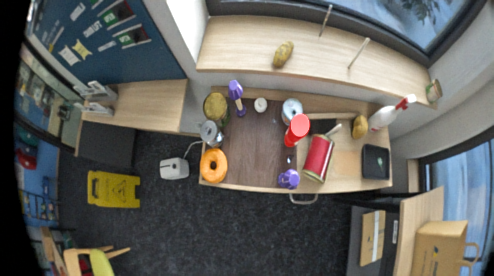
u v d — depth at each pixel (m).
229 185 0.520
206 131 0.458
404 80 0.505
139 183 1.261
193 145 1.392
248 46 0.506
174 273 1.065
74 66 0.338
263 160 0.544
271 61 0.491
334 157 0.550
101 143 0.848
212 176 0.490
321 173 0.456
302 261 1.151
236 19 0.540
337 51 0.514
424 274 0.279
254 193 1.303
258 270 1.128
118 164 1.067
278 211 1.268
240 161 0.541
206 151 0.516
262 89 0.612
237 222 1.236
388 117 0.464
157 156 1.350
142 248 1.092
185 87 0.549
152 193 1.255
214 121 0.500
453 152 0.505
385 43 0.533
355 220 0.952
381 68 0.509
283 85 0.587
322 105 0.602
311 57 0.501
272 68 0.485
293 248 1.184
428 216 0.445
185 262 1.109
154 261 1.072
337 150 0.557
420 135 0.784
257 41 0.512
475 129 0.243
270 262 1.150
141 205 1.213
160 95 0.535
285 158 0.547
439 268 0.201
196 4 0.420
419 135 0.795
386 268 0.465
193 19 0.421
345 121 0.587
